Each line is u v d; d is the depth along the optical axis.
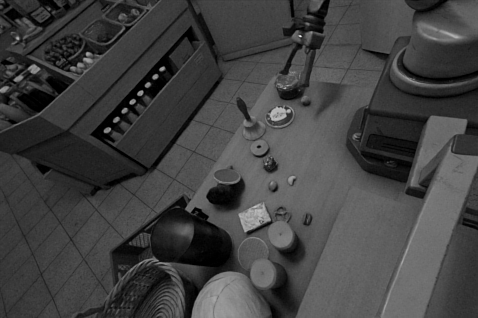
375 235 0.329
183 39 1.818
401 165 0.452
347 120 0.605
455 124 0.302
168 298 0.522
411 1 0.299
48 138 1.349
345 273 0.318
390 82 0.371
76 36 1.567
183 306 0.418
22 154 1.433
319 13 0.505
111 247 1.616
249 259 0.500
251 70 2.132
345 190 0.510
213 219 0.595
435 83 0.315
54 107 1.247
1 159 3.127
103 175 1.798
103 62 1.365
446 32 0.280
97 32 1.561
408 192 0.290
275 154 0.632
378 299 0.292
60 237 1.870
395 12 1.329
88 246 1.703
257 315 0.351
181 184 1.689
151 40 1.561
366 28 1.601
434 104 0.325
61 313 1.480
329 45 1.909
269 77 1.978
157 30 1.573
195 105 1.996
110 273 1.501
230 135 1.773
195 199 0.652
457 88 0.309
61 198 2.159
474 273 0.277
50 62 1.494
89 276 1.552
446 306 0.270
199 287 0.515
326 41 1.952
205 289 0.389
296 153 0.609
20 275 1.802
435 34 0.287
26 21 3.521
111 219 1.766
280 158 0.619
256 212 0.546
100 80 1.383
